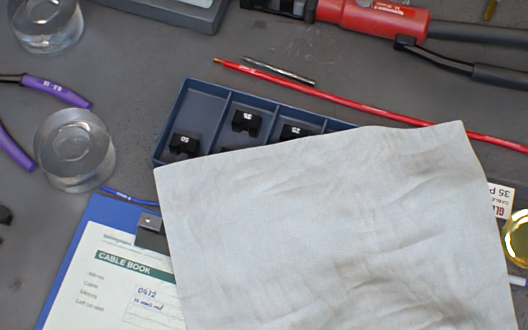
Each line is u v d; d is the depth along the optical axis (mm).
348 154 1027
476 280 982
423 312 929
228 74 1107
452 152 1043
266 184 1009
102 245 1007
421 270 973
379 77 1104
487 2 1152
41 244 1014
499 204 1010
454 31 1095
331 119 1047
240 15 1145
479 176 1014
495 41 1095
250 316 970
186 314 972
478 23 1138
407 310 928
